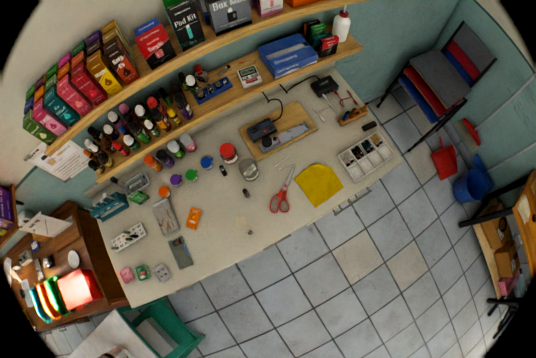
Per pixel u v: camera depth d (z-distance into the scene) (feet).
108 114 2.334
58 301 2.778
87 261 3.103
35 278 2.940
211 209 3.460
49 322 2.674
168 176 3.618
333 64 4.013
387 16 3.407
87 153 2.346
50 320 2.593
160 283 3.153
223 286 5.484
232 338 5.076
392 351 4.726
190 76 2.577
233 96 2.762
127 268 3.194
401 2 3.153
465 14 3.679
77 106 1.592
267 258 5.664
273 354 4.922
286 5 1.993
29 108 1.342
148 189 3.568
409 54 5.152
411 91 5.162
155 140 2.640
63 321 2.726
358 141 3.690
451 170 6.096
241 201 3.482
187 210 3.463
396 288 5.278
